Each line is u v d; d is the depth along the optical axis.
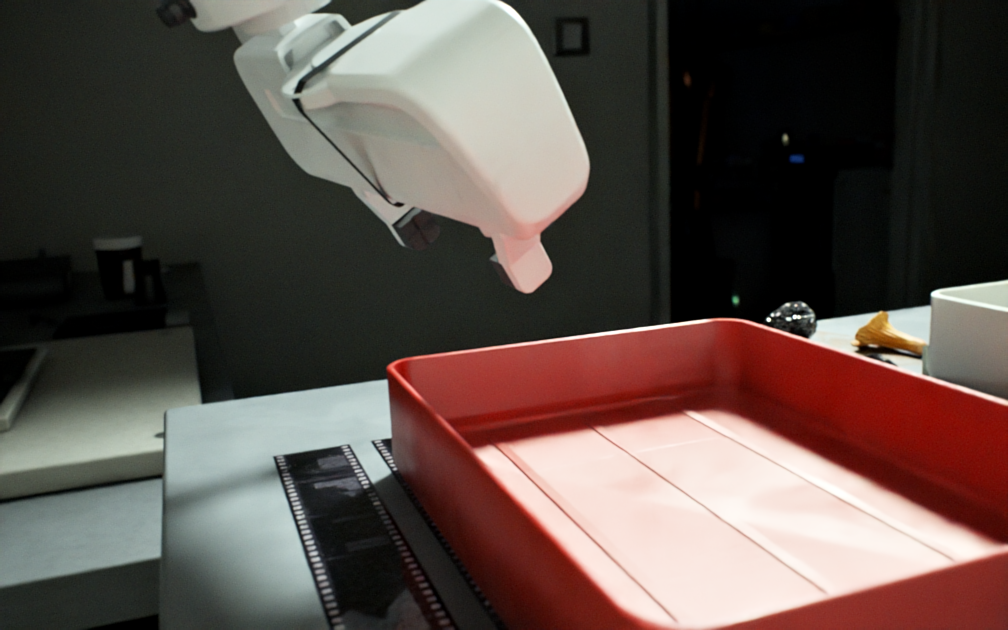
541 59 0.301
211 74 1.820
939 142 2.492
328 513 0.347
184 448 0.428
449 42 0.294
